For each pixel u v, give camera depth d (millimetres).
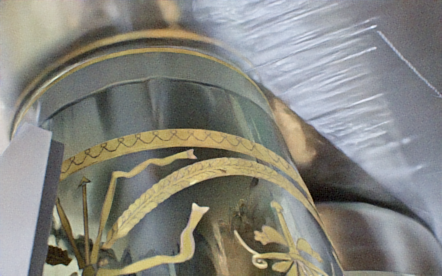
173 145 119
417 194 175
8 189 97
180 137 120
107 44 135
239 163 119
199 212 110
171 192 112
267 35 140
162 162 116
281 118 153
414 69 151
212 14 135
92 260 107
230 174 117
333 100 153
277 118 153
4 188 97
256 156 123
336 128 158
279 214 115
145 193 112
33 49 133
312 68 146
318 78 148
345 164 165
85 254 108
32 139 106
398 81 152
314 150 161
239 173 118
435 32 146
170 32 136
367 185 170
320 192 169
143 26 134
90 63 135
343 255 157
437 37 147
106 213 111
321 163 163
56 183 104
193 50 139
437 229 185
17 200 97
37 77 137
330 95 152
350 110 155
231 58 142
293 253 110
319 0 137
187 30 136
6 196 96
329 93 151
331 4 138
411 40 146
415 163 169
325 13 139
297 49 143
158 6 132
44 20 130
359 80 150
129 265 105
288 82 148
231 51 141
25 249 91
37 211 97
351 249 158
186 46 138
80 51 135
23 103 140
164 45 137
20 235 93
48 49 134
